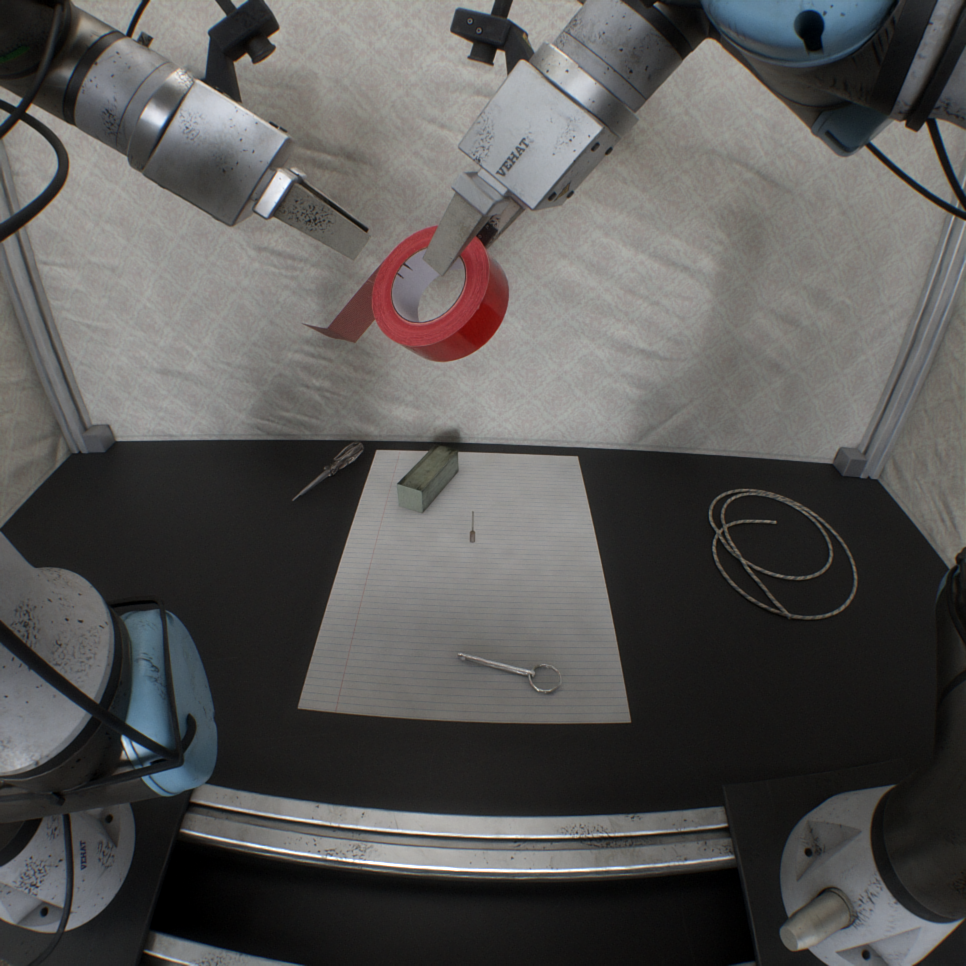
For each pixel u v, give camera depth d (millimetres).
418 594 534
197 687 234
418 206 554
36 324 599
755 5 93
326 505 647
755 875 270
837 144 182
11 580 127
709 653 473
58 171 118
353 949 275
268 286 618
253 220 562
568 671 461
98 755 158
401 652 476
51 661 140
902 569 558
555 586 545
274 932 278
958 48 76
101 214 540
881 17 83
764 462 748
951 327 538
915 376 609
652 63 203
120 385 711
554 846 309
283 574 551
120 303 625
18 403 618
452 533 609
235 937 271
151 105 199
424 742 405
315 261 598
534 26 417
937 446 584
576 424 739
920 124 104
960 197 154
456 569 563
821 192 498
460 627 501
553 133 235
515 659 472
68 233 552
